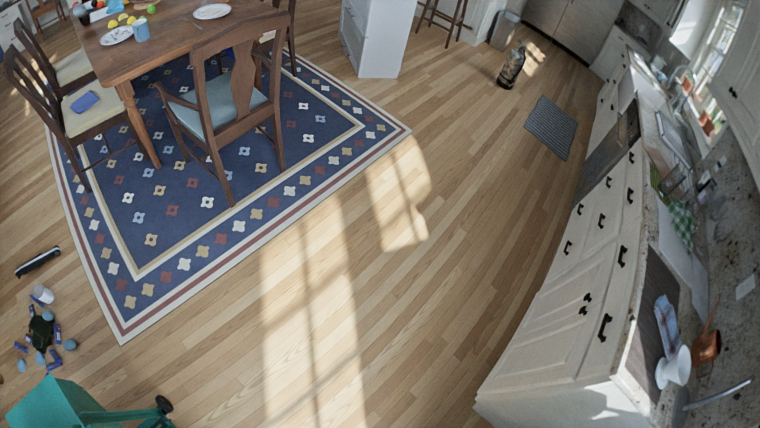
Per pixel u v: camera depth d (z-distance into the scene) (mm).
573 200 1626
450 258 1558
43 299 1190
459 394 1130
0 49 2718
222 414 1067
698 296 439
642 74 1574
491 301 1407
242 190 1754
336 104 2233
